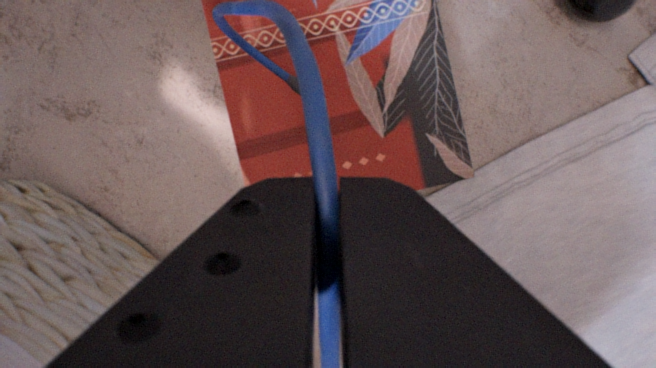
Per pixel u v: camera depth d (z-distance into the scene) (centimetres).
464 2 34.4
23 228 25.9
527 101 34.6
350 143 32.1
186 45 34.6
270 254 8.6
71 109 34.7
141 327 6.9
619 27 34.4
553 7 34.4
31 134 34.8
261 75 32.0
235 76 32.0
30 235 25.7
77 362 6.6
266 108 32.1
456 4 34.4
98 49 34.6
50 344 19.0
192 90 34.7
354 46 31.9
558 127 34.4
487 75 34.6
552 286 34.1
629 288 32.7
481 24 34.5
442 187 34.8
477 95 34.6
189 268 8.3
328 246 10.8
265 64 29.3
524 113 34.7
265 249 8.8
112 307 7.5
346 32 31.8
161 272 8.2
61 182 34.9
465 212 34.4
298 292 7.7
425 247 8.8
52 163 34.9
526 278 34.5
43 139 34.8
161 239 35.0
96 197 34.9
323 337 12.1
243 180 32.2
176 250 8.8
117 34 34.6
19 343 17.9
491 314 7.3
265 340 6.8
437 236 9.1
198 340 6.9
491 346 6.7
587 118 34.2
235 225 9.5
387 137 32.0
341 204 10.1
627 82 34.6
